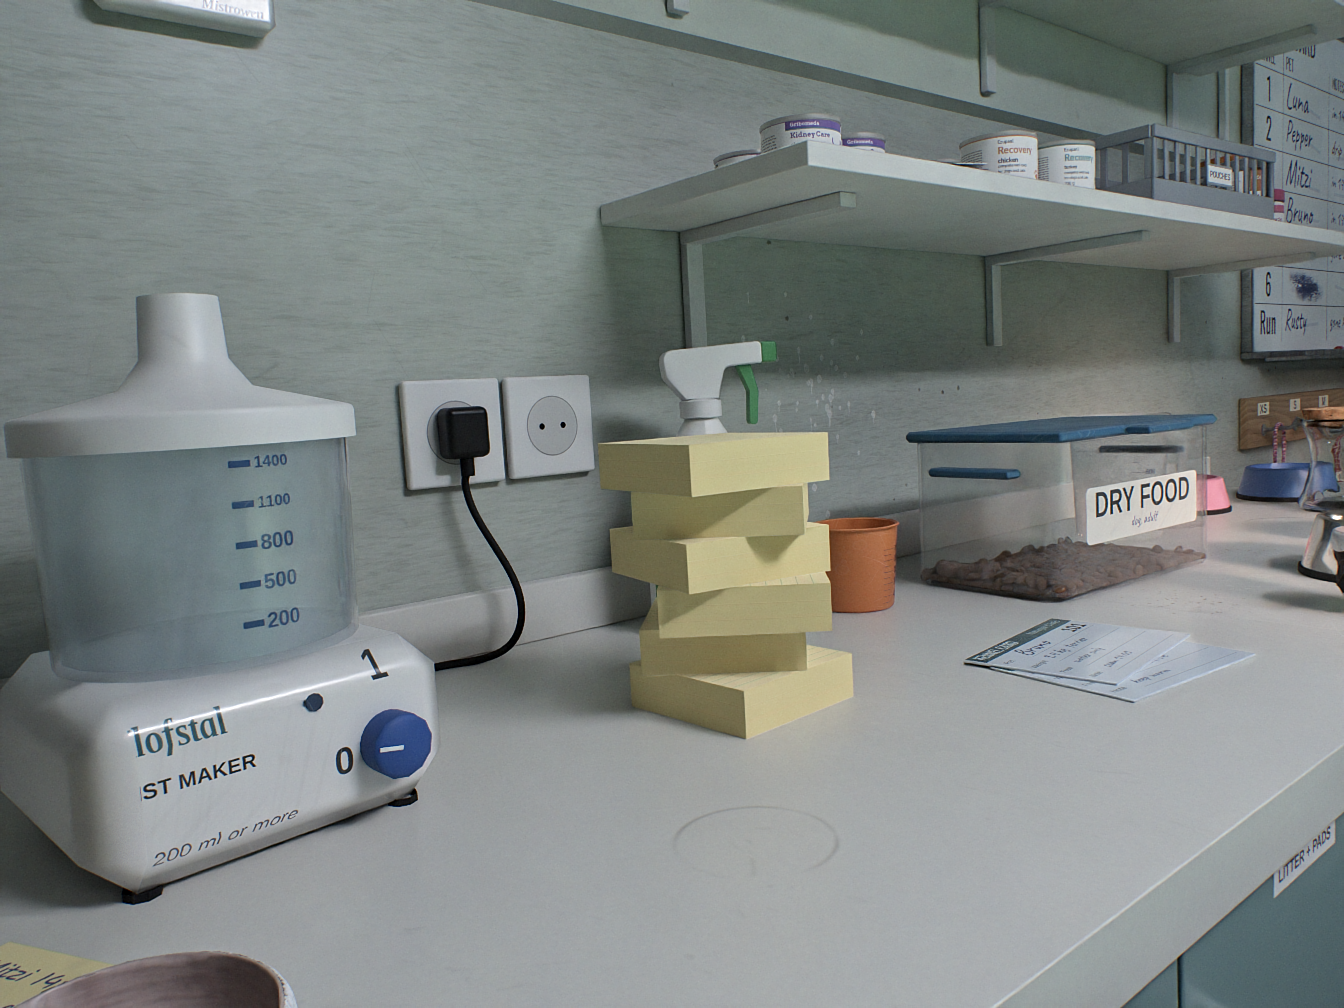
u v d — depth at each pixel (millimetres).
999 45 1257
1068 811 457
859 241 1065
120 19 640
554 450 850
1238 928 494
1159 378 1568
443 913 396
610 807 490
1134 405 1520
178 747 412
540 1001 334
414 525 783
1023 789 484
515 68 822
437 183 783
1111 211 961
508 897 406
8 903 425
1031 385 1336
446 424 764
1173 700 601
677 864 426
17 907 421
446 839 464
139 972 252
